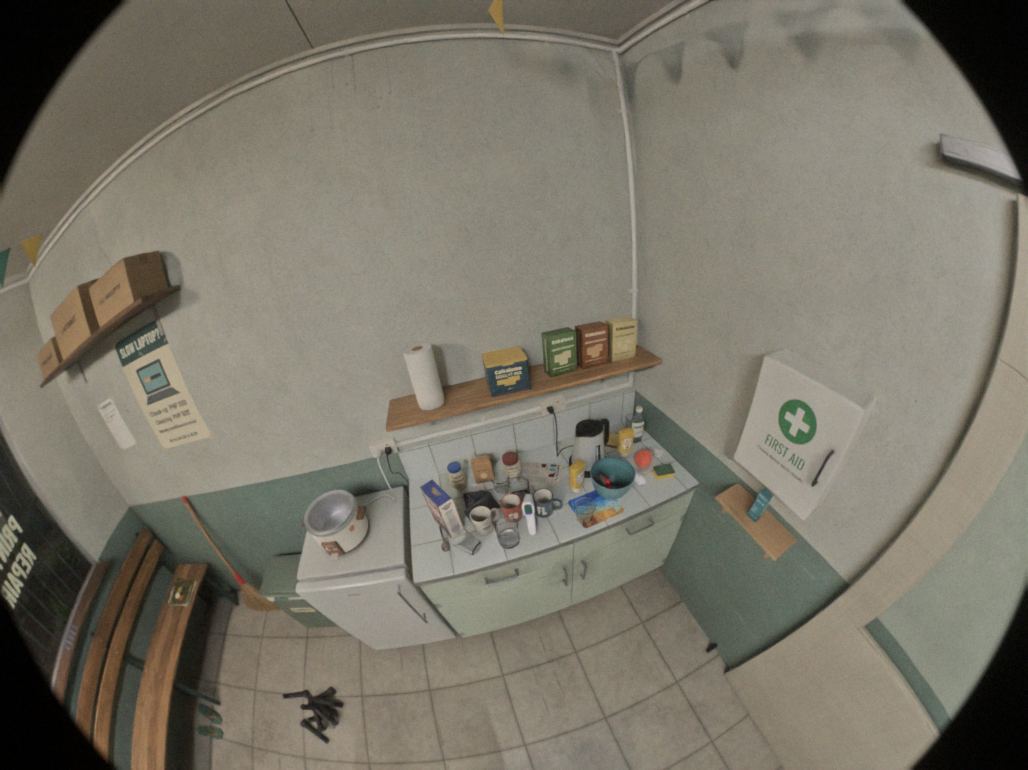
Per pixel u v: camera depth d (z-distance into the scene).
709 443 1.082
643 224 1.136
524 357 1.098
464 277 1.089
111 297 0.463
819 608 0.536
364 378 1.151
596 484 1.126
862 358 0.440
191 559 1.265
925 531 0.230
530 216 1.046
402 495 1.340
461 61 0.699
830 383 0.496
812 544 0.611
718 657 1.015
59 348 0.357
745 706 0.715
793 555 0.683
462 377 1.269
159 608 0.852
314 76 0.579
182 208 0.611
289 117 0.629
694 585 1.257
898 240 0.268
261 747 0.568
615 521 1.091
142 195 0.489
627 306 1.329
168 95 0.283
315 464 1.251
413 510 1.254
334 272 0.944
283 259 0.860
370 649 1.291
